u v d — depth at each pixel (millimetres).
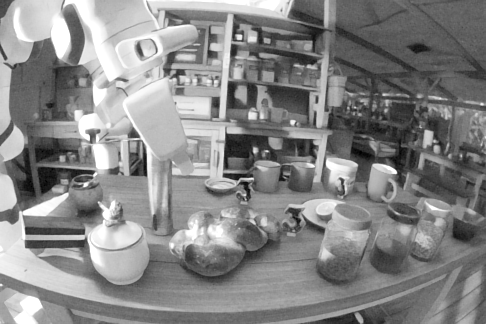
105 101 515
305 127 1903
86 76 1786
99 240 281
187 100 1773
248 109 2186
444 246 417
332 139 2488
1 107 424
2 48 320
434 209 362
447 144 2454
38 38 323
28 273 252
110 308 259
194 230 391
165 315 271
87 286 275
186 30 230
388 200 643
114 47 223
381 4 2487
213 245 349
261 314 291
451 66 3139
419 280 341
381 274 354
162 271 346
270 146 2303
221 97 1818
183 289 314
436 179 2324
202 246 343
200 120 1735
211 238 387
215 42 1966
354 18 3260
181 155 279
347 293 316
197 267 329
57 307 296
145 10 235
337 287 331
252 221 451
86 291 265
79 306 253
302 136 1874
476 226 382
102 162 959
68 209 478
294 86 1870
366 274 358
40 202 1637
